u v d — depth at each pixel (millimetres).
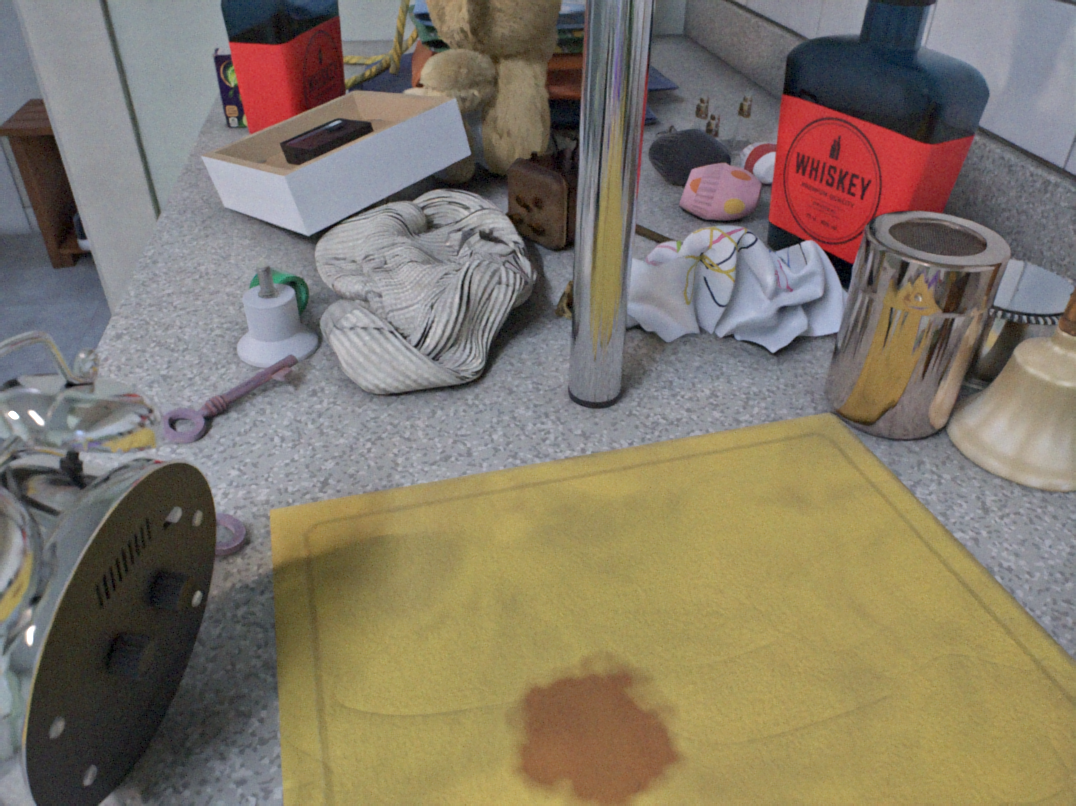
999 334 469
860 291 422
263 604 347
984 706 310
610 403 466
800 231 610
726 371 501
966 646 332
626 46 355
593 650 327
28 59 2517
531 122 718
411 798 276
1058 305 464
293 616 337
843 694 313
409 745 292
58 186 2609
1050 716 307
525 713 303
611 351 445
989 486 419
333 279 550
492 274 493
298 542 371
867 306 419
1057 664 325
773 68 987
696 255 504
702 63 1121
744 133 877
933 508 405
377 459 426
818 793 281
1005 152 631
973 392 488
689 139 721
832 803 278
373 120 716
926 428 440
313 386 478
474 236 554
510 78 693
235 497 400
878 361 424
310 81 730
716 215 670
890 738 298
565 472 414
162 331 524
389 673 316
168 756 291
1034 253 610
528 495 400
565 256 625
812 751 293
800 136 584
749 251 514
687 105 957
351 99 724
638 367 502
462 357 485
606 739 295
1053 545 386
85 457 422
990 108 655
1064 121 585
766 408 470
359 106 727
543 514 389
